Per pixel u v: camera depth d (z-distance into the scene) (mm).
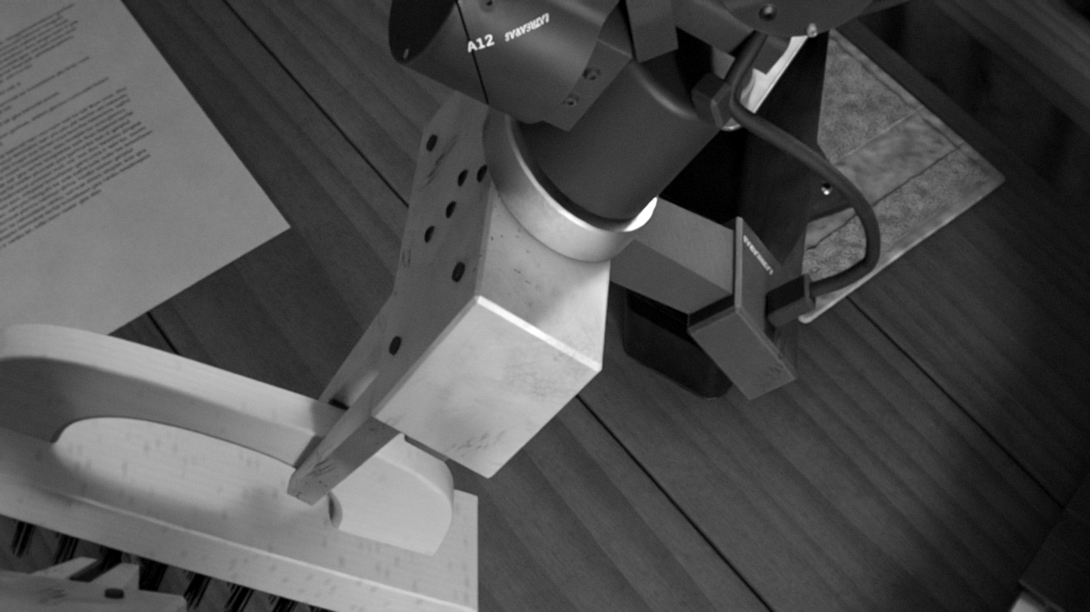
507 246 548
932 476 881
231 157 1019
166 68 1068
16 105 1049
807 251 970
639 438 896
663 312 881
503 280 539
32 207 996
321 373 922
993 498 872
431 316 558
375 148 1024
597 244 559
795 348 614
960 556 851
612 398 912
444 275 564
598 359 547
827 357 928
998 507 868
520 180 549
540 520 865
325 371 922
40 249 975
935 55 1183
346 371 685
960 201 994
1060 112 1102
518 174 549
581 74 506
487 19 489
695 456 889
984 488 876
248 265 968
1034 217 992
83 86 1059
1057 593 782
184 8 1103
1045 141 1133
